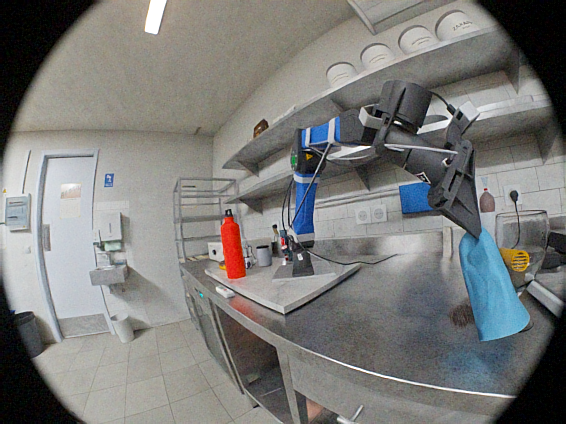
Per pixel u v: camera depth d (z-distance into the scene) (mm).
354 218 871
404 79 445
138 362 780
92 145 1051
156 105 1235
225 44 810
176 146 1910
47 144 583
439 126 333
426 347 139
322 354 197
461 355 94
